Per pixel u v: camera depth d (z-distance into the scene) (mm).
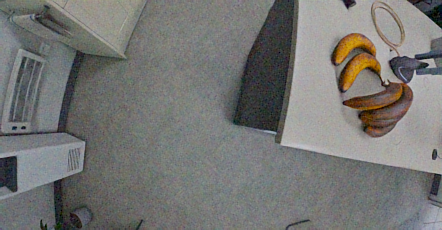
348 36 255
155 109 1198
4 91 574
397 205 1137
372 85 280
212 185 1168
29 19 438
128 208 1153
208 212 1155
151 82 1210
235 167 1176
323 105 277
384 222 1127
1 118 576
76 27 666
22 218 696
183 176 1172
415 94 279
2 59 520
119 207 1152
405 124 275
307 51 283
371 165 1170
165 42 1228
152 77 1212
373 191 1153
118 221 1144
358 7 292
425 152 270
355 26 288
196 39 1229
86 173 1167
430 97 279
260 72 627
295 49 286
